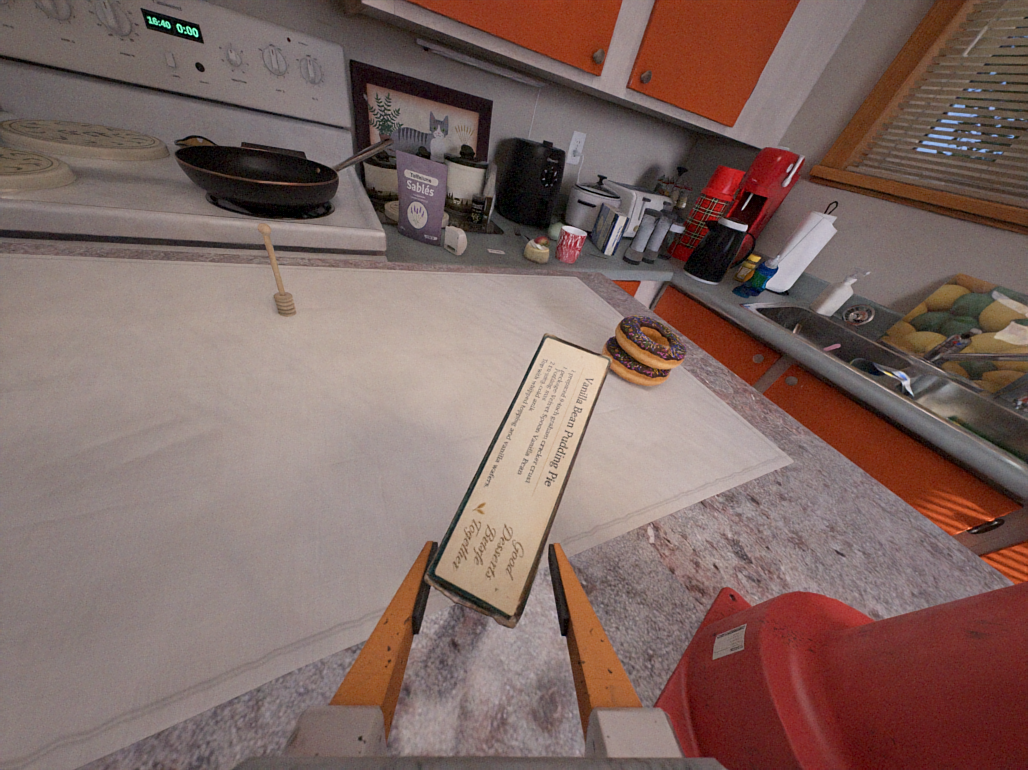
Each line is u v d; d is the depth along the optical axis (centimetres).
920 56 101.2
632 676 21.0
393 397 34.7
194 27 79.2
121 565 19.7
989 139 95.4
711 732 18.0
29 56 72.1
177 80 82.2
